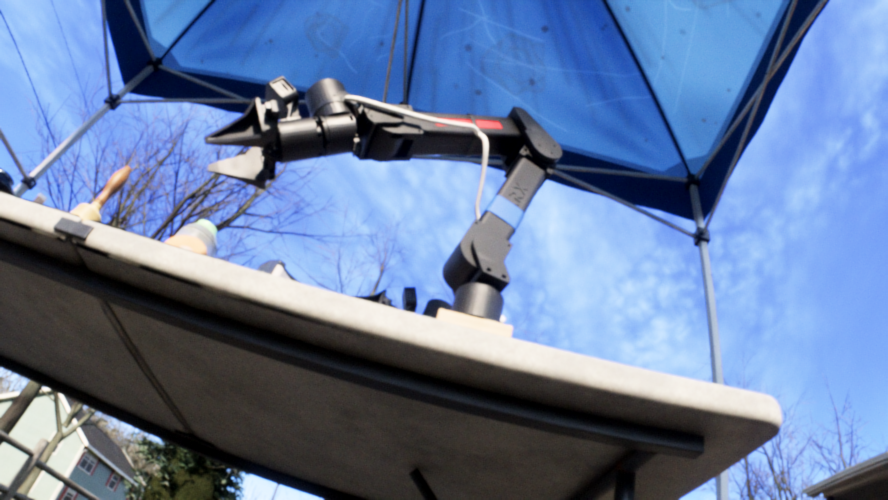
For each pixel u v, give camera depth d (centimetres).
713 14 192.5
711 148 234.7
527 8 224.2
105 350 82.0
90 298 67.8
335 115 71.1
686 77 219.2
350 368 57.7
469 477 80.8
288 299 55.8
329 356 58.4
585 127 247.1
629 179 248.9
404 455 79.4
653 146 246.3
